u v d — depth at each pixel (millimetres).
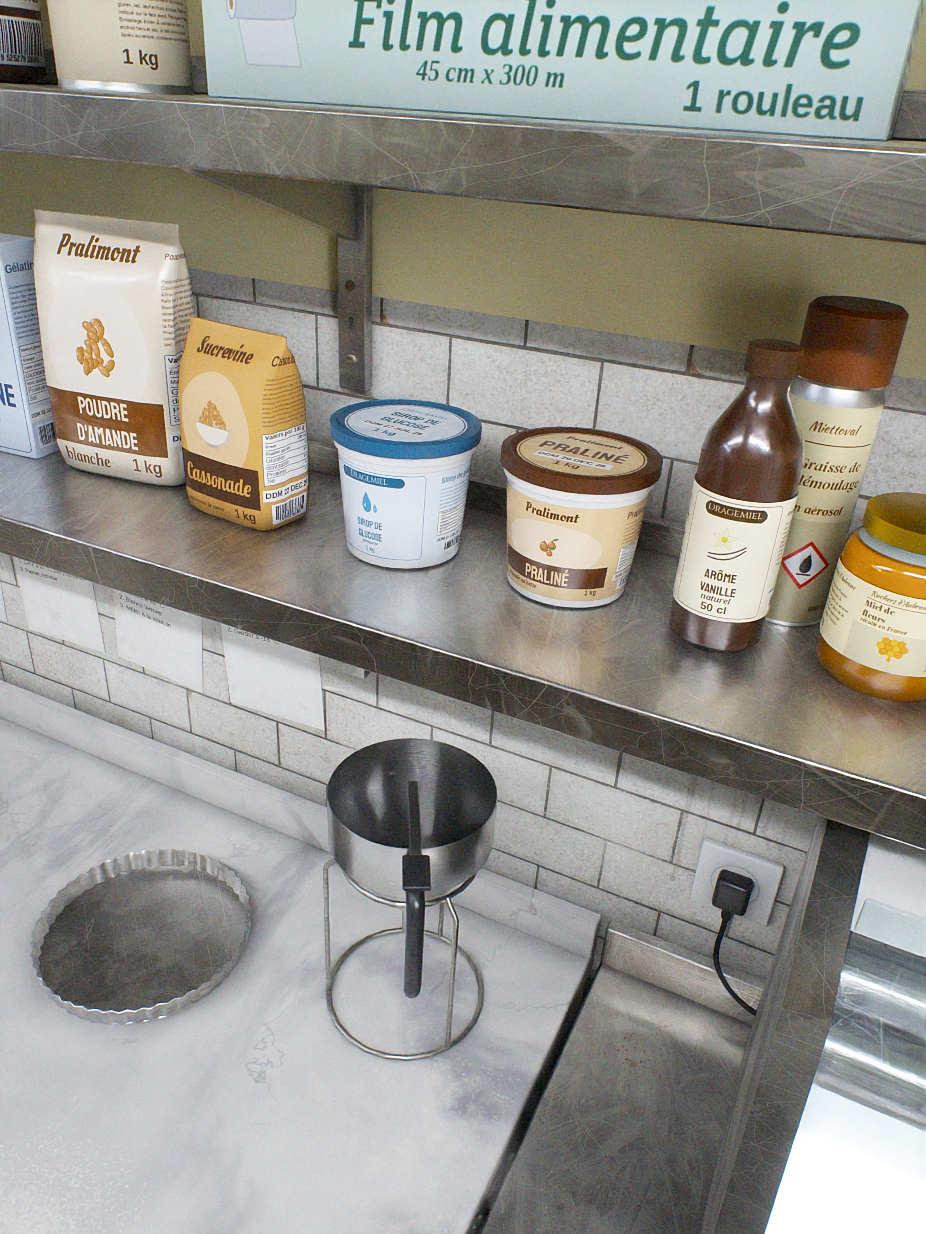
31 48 793
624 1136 900
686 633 688
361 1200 835
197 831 1236
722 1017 1024
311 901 1140
